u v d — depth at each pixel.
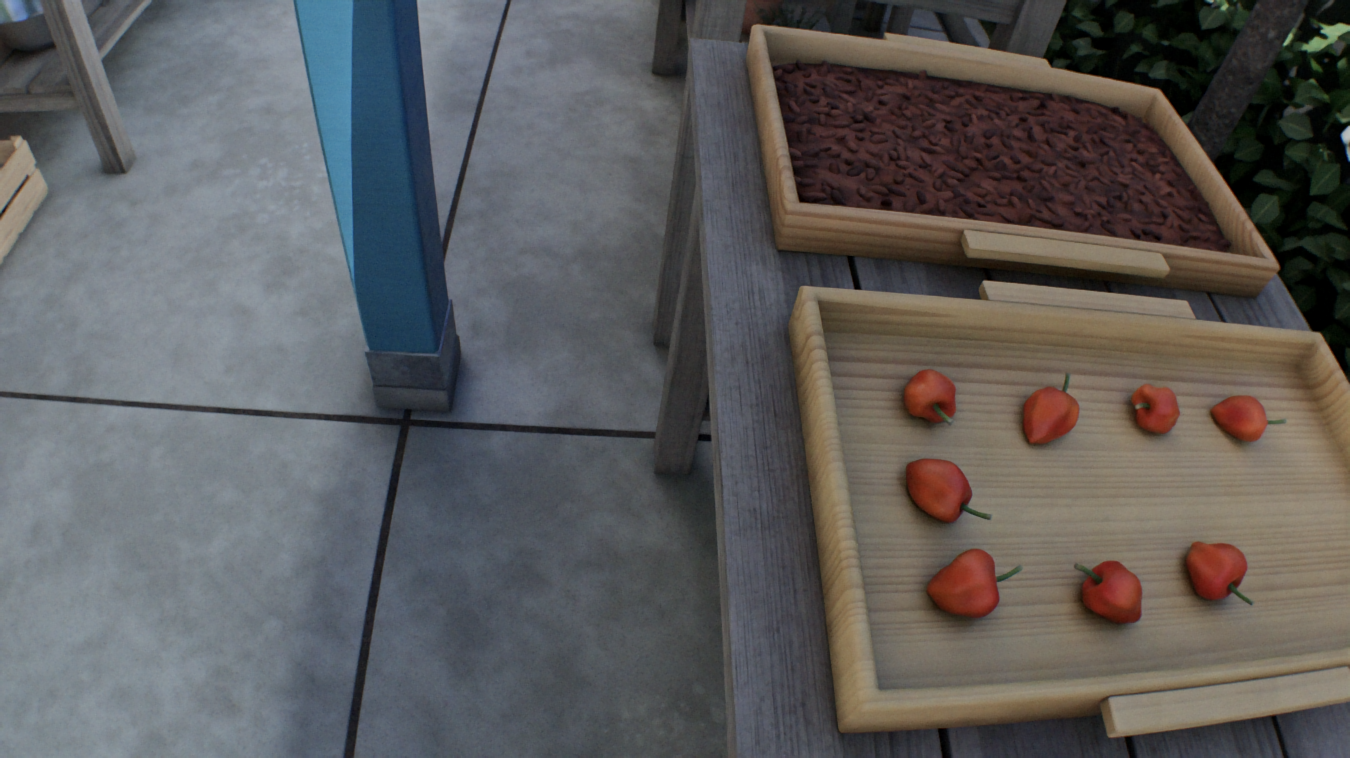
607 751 1.107
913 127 0.784
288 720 1.073
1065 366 0.622
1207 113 1.043
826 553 0.489
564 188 1.840
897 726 0.433
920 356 0.611
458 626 1.198
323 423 1.391
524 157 1.897
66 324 1.455
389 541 1.270
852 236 0.666
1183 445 0.584
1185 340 0.629
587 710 1.141
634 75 2.165
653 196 1.853
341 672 1.129
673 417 1.279
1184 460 0.575
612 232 1.764
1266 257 0.699
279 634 1.150
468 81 2.078
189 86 1.983
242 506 1.272
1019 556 0.511
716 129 0.778
